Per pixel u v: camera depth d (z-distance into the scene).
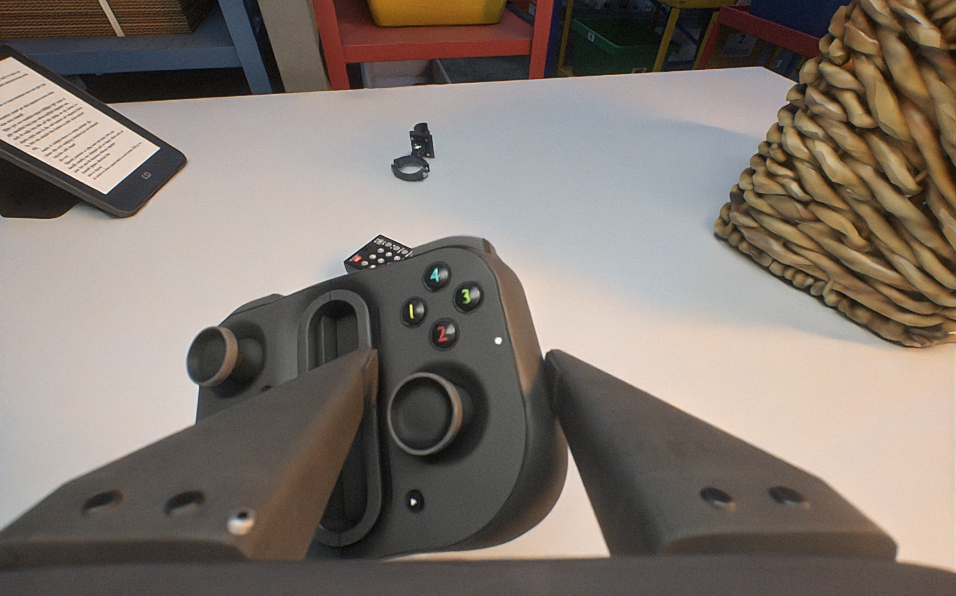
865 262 0.329
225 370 0.137
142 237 0.406
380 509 0.118
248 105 0.631
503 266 0.126
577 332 0.342
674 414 0.087
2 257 0.379
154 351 0.313
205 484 0.062
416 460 0.115
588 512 0.245
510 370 0.111
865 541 0.058
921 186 0.291
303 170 0.504
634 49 2.164
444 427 0.105
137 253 0.389
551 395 0.118
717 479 0.066
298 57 0.673
